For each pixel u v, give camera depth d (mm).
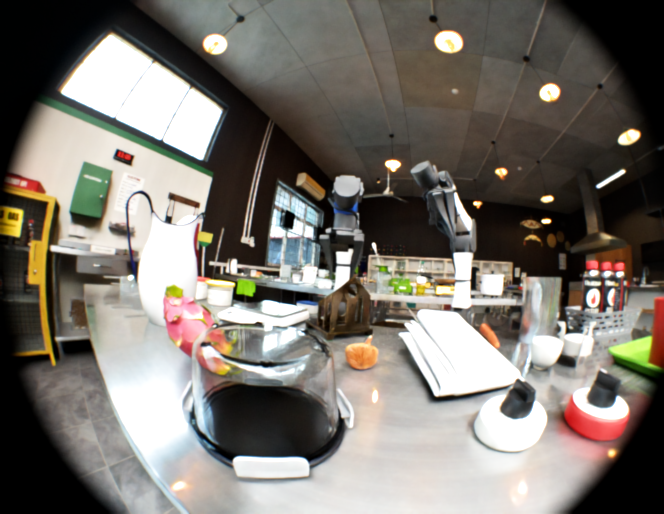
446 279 1785
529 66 1003
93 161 766
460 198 6315
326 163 5251
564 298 4456
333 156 4860
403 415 165
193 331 205
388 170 4961
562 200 3901
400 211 7040
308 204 5052
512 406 97
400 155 4464
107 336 161
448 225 455
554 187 3494
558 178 3030
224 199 2681
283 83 2386
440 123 3004
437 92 2253
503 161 3495
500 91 1706
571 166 2338
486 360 216
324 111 3157
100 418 304
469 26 904
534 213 5249
